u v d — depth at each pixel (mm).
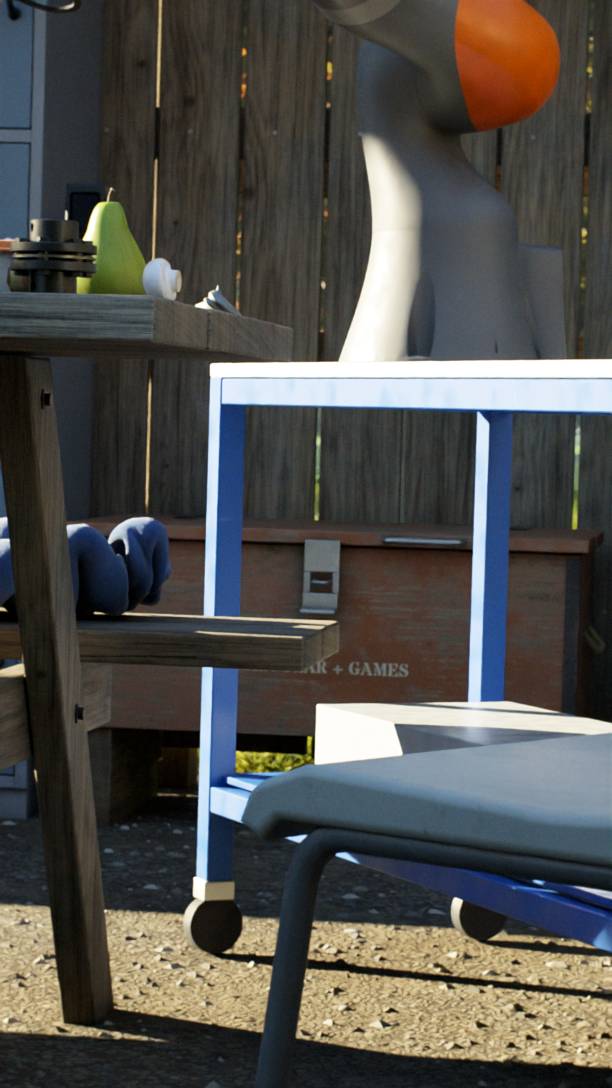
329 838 1857
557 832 1741
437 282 3454
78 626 3213
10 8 4778
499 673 3823
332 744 3513
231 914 3693
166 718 4767
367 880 4324
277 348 2944
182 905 4056
